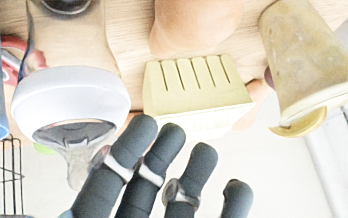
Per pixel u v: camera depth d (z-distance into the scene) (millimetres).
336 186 513
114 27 244
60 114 129
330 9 290
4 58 231
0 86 169
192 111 285
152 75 303
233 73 322
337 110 598
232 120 355
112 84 143
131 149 113
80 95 131
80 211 96
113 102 143
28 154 512
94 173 107
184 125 307
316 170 552
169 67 312
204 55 328
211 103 296
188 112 284
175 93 295
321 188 539
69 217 93
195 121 313
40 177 497
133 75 335
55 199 484
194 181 126
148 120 117
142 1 222
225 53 335
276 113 600
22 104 131
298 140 579
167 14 172
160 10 177
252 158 552
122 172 113
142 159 128
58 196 487
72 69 133
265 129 582
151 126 116
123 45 273
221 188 521
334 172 524
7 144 465
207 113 297
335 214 508
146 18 242
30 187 488
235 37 305
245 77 420
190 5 162
